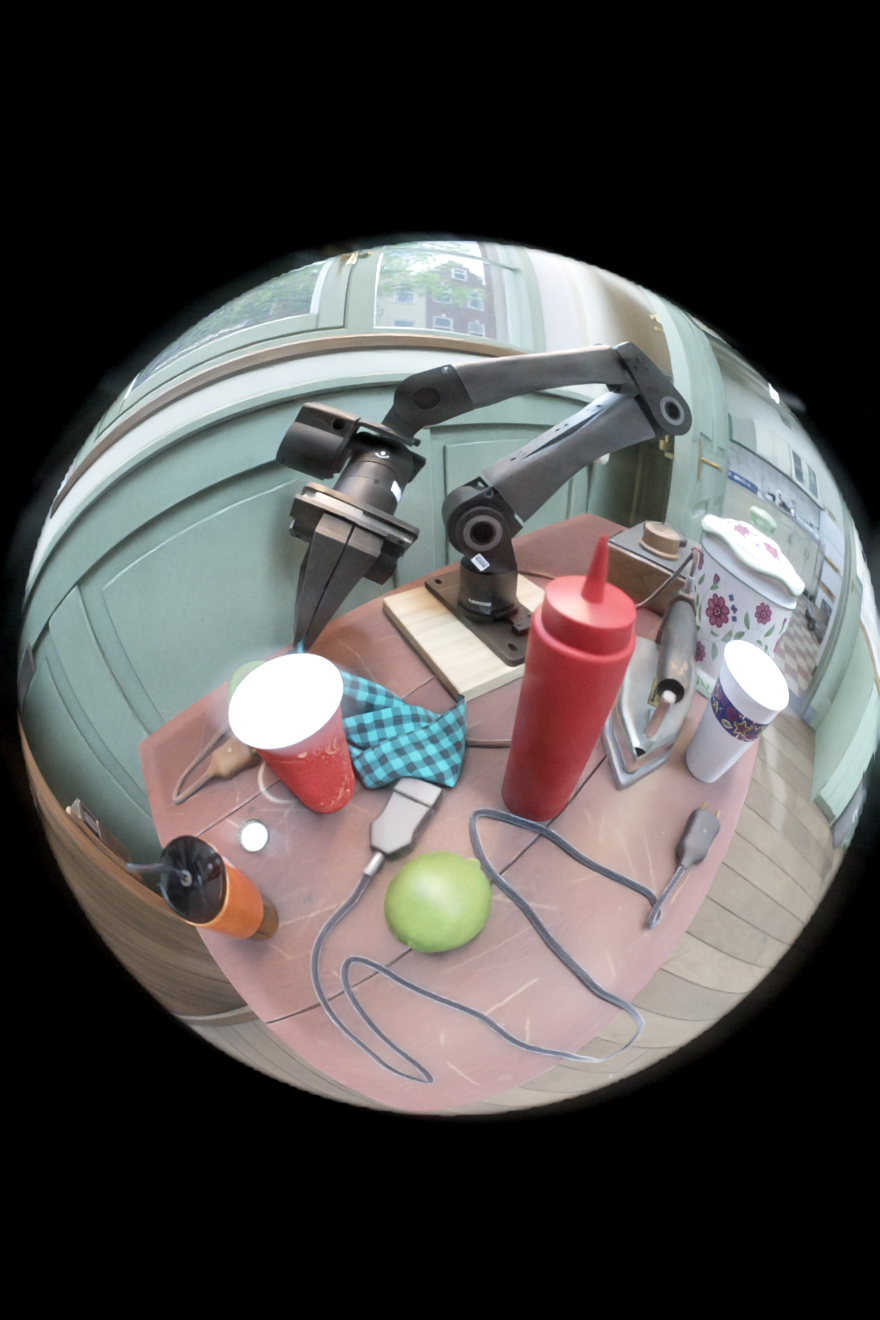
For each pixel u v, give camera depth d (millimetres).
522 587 480
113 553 229
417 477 486
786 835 774
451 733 304
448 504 346
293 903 213
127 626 282
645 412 246
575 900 216
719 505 1085
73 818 102
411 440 286
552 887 226
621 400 242
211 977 256
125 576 254
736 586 270
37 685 140
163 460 216
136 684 327
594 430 267
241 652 434
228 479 308
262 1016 125
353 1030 136
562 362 213
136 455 170
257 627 436
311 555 242
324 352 257
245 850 241
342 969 174
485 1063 113
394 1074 100
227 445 271
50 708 179
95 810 283
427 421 259
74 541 151
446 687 371
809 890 431
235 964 160
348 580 259
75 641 210
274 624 454
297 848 248
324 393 312
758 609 257
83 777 257
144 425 153
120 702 302
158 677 346
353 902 210
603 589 156
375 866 231
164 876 132
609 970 167
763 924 518
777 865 696
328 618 267
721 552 277
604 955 178
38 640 133
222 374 187
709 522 309
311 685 255
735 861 797
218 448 264
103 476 143
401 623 428
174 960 189
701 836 216
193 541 310
